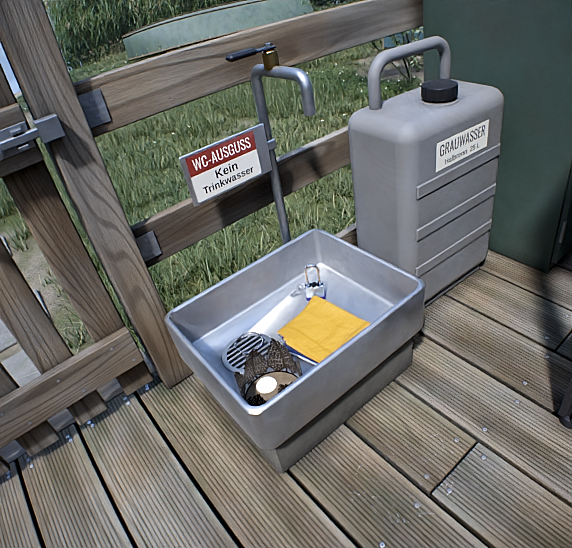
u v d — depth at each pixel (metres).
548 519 0.664
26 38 0.577
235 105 4.410
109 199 0.752
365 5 0.959
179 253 2.355
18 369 1.842
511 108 0.993
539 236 1.097
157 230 0.861
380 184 0.908
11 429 0.793
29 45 0.583
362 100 4.085
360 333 0.750
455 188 0.938
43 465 0.885
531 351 0.942
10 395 0.780
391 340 0.818
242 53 0.715
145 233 0.847
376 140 0.856
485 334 1.002
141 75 0.724
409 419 0.860
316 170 1.066
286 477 0.803
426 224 0.930
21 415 0.797
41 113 0.630
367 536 0.696
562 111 0.902
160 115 4.727
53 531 0.765
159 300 0.899
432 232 0.957
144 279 0.858
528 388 0.869
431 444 0.810
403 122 0.811
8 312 0.733
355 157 0.936
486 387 0.890
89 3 10.317
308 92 0.722
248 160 0.872
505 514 0.685
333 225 2.375
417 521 0.702
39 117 0.631
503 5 0.887
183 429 0.920
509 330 1.000
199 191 0.830
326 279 1.038
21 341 0.767
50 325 0.792
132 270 0.834
